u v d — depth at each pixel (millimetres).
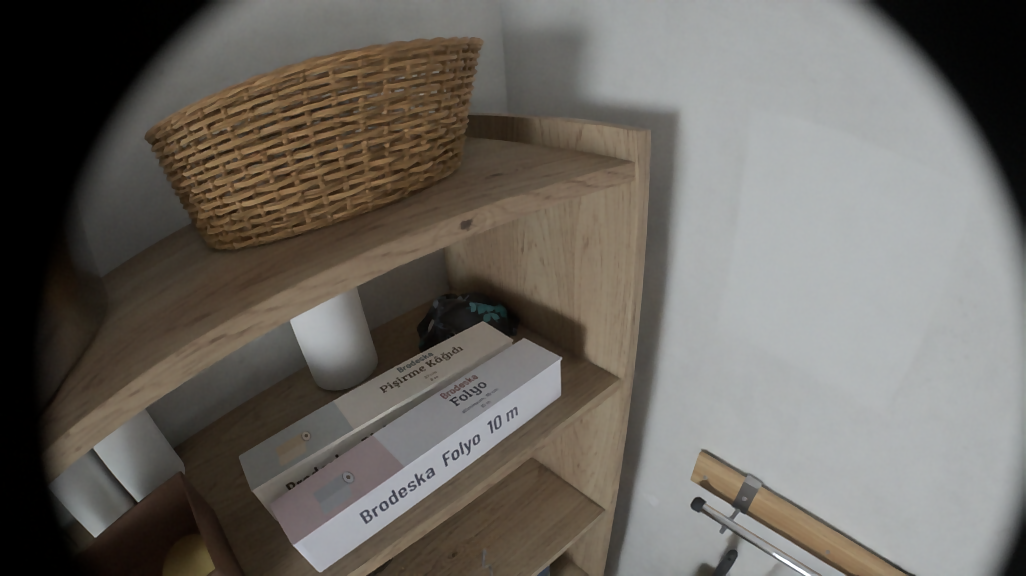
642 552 996
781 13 276
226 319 189
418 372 457
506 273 578
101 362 171
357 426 400
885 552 481
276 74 174
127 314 215
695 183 475
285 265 230
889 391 405
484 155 395
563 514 699
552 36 479
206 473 418
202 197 224
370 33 406
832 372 458
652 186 521
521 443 451
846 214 358
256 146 203
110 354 177
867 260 364
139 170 294
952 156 233
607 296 470
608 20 413
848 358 433
